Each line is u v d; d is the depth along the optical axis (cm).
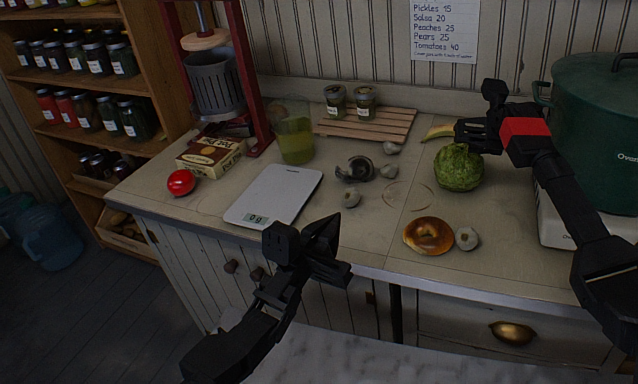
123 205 87.3
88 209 170.7
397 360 66.7
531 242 72.2
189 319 146.2
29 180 192.9
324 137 111.1
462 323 75.8
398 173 94.3
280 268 48.0
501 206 81.9
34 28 140.0
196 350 40.1
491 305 70.2
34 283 158.6
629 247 40.3
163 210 84.4
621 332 32.4
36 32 141.0
